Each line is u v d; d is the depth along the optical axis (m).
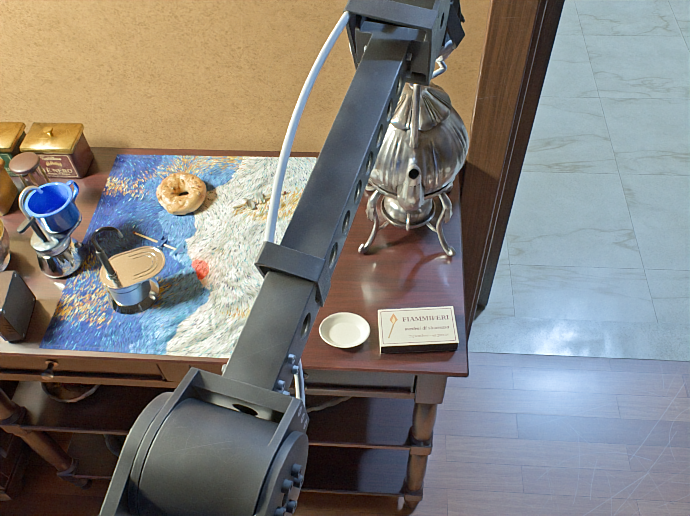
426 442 1.193
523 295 1.899
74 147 1.132
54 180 1.179
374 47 0.504
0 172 1.102
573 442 1.627
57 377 1.066
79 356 0.956
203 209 1.122
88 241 1.087
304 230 0.418
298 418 0.360
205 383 0.366
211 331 0.972
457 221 1.088
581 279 1.926
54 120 1.202
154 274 0.962
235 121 1.175
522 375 1.743
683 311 1.848
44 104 1.173
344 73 1.074
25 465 1.531
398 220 1.040
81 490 1.595
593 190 2.140
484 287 1.797
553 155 2.245
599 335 1.808
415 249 1.055
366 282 1.018
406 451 1.500
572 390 1.712
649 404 1.681
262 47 1.045
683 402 1.682
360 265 1.039
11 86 1.144
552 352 1.781
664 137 2.282
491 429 1.655
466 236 1.370
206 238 1.083
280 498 0.337
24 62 1.100
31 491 1.597
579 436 1.636
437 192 0.951
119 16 1.017
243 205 1.124
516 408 1.687
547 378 1.736
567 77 2.500
